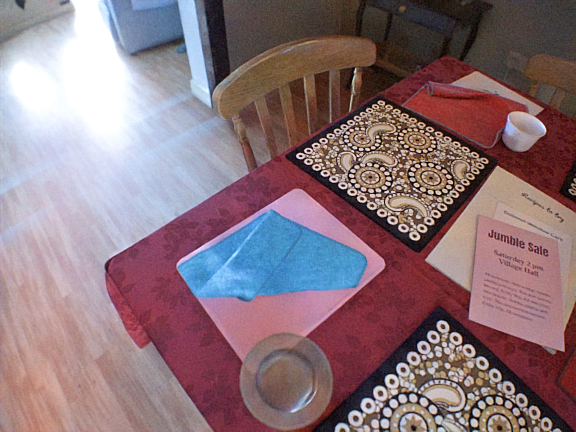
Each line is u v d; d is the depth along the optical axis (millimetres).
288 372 415
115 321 1212
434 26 1496
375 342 439
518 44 1567
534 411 370
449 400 387
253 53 1880
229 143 1827
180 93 2142
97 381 1078
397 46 2134
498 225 548
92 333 1182
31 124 1985
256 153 1776
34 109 2091
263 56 724
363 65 863
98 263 1365
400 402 389
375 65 1958
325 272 494
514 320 445
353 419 378
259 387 406
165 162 1738
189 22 1698
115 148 1814
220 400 396
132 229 1472
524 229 544
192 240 541
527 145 642
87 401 1036
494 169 641
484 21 1635
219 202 591
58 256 1385
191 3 1581
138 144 1831
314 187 612
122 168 1714
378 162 646
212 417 384
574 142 703
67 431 974
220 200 594
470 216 563
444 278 496
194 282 486
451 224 558
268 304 471
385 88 2167
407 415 379
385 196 592
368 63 863
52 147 1835
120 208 1548
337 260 511
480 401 384
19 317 1210
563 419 358
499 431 360
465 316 458
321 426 374
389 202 584
